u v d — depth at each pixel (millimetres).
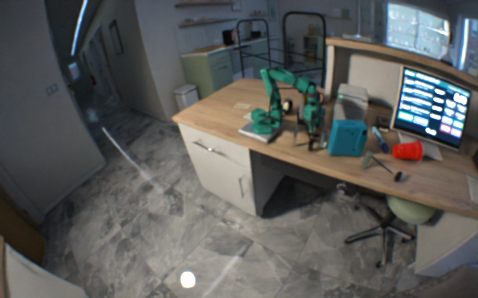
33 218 855
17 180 765
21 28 527
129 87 2884
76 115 1371
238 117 827
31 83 835
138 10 1588
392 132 570
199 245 978
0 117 558
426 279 362
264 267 817
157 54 2037
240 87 1185
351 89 660
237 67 2595
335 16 3419
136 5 1538
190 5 2099
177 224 1122
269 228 1037
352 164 483
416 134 426
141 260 864
